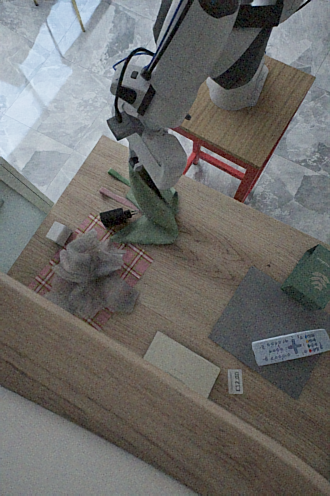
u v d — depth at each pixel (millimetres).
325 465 646
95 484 152
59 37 2121
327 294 663
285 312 723
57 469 151
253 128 893
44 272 776
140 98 432
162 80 403
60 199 832
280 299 732
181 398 199
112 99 1970
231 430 193
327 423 664
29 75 2047
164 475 185
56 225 765
